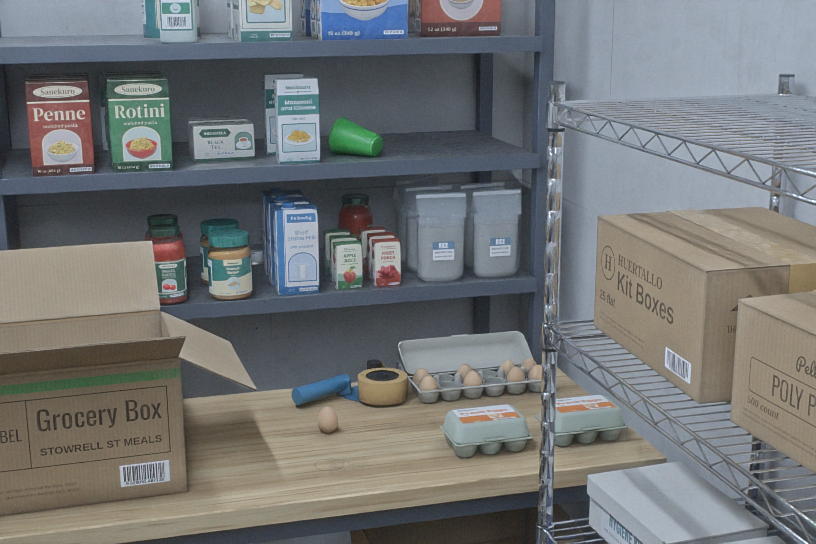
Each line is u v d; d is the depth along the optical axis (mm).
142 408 2041
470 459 2240
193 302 2543
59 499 2036
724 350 1507
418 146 2785
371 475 2171
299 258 2580
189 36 2419
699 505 1829
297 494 2093
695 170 2246
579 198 2788
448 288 2667
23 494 2015
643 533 1768
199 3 2818
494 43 2555
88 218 2872
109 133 2495
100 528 1979
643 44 2416
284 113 2507
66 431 2010
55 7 2734
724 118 1592
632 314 1704
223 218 2710
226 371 2117
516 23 3040
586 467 2205
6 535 1946
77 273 2314
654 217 1792
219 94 2883
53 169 2397
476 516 2670
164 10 2404
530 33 3015
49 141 2381
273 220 2591
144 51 2365
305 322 3085
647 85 2412
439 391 2514
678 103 1760
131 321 2309
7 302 2255
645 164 2446
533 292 2750
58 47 2319
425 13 2618
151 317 2319
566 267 2895
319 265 2858
